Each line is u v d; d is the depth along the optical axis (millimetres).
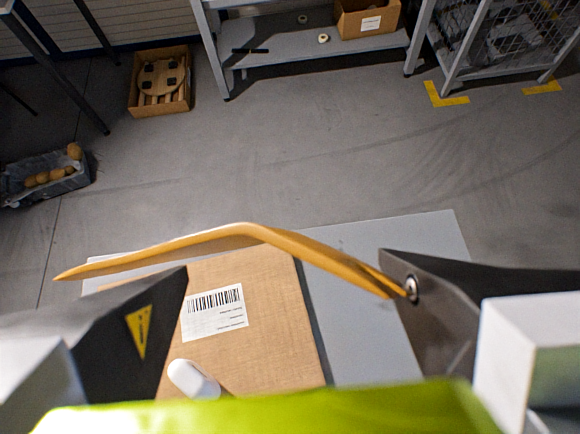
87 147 1870
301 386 340
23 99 2071
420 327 81
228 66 1795
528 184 1597
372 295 379
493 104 1822
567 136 1701
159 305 89
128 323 71
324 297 382
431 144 1732
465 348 59
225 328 370
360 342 358
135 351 74
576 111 1766
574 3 2133
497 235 1496
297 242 82
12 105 2053
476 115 1797
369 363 349
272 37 1876
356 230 415
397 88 1917
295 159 1744
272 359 353
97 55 2201
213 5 1475
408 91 1901
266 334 364
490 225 1518
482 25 1891
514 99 1828
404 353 351
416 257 93
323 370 349
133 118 1944
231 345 362
